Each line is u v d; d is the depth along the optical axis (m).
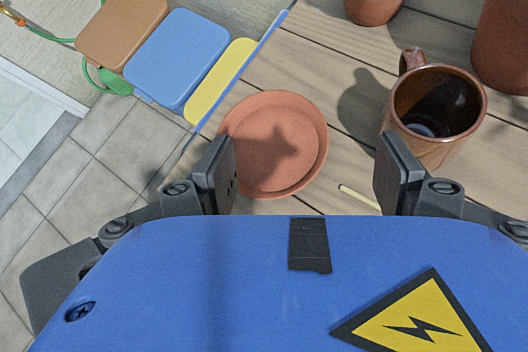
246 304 0.051
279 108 0.440
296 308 0.050
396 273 0.057
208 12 1.165
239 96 0.469
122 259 0.066
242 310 0.050
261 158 0.423
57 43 1.457
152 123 1.622
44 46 1.420
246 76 0.478
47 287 0.080
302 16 0.489
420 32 0.433
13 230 1.616
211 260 0.063
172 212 0.094
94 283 0.061
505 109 0.375
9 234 1.614
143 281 0.059
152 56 1.103
